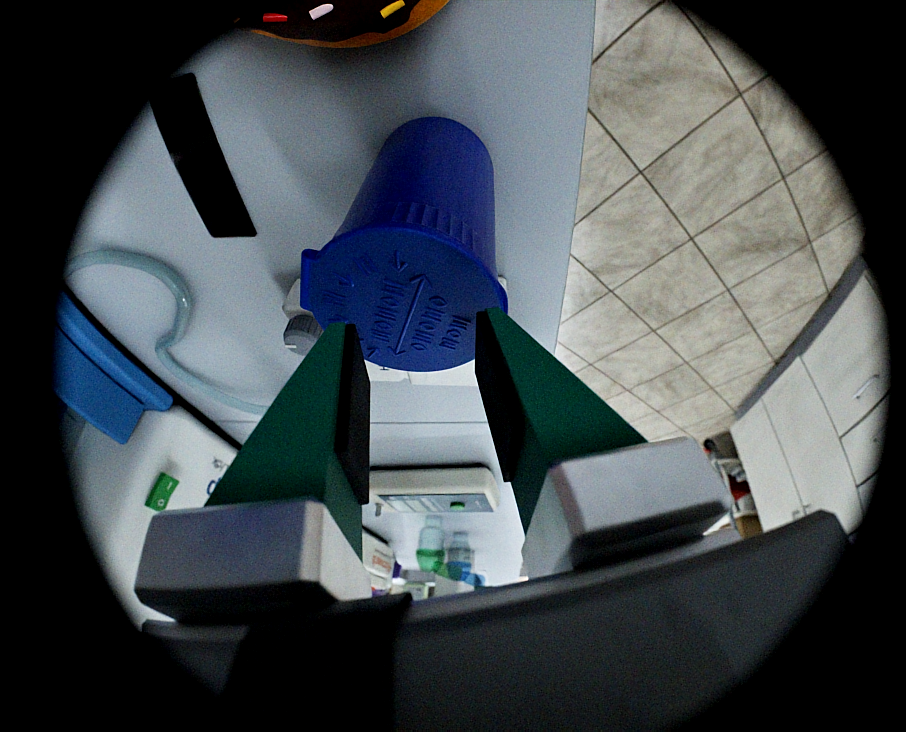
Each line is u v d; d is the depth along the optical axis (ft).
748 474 5.843
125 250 0.578
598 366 5.617
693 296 4.385
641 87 2.648
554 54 0.358
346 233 0.264
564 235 0.543
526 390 0.203
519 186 0.486
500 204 0.509
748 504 8.074
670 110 2.762
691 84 2.572
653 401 6.356
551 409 0.192
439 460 1.266
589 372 5.752
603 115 2.856
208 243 0.572
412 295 0.307
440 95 0.399
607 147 3.069
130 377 0.819
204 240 0.567
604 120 2.887
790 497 4.761
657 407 6.513
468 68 0.374
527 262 0.586
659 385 5.955
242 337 0.769
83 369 0.711
